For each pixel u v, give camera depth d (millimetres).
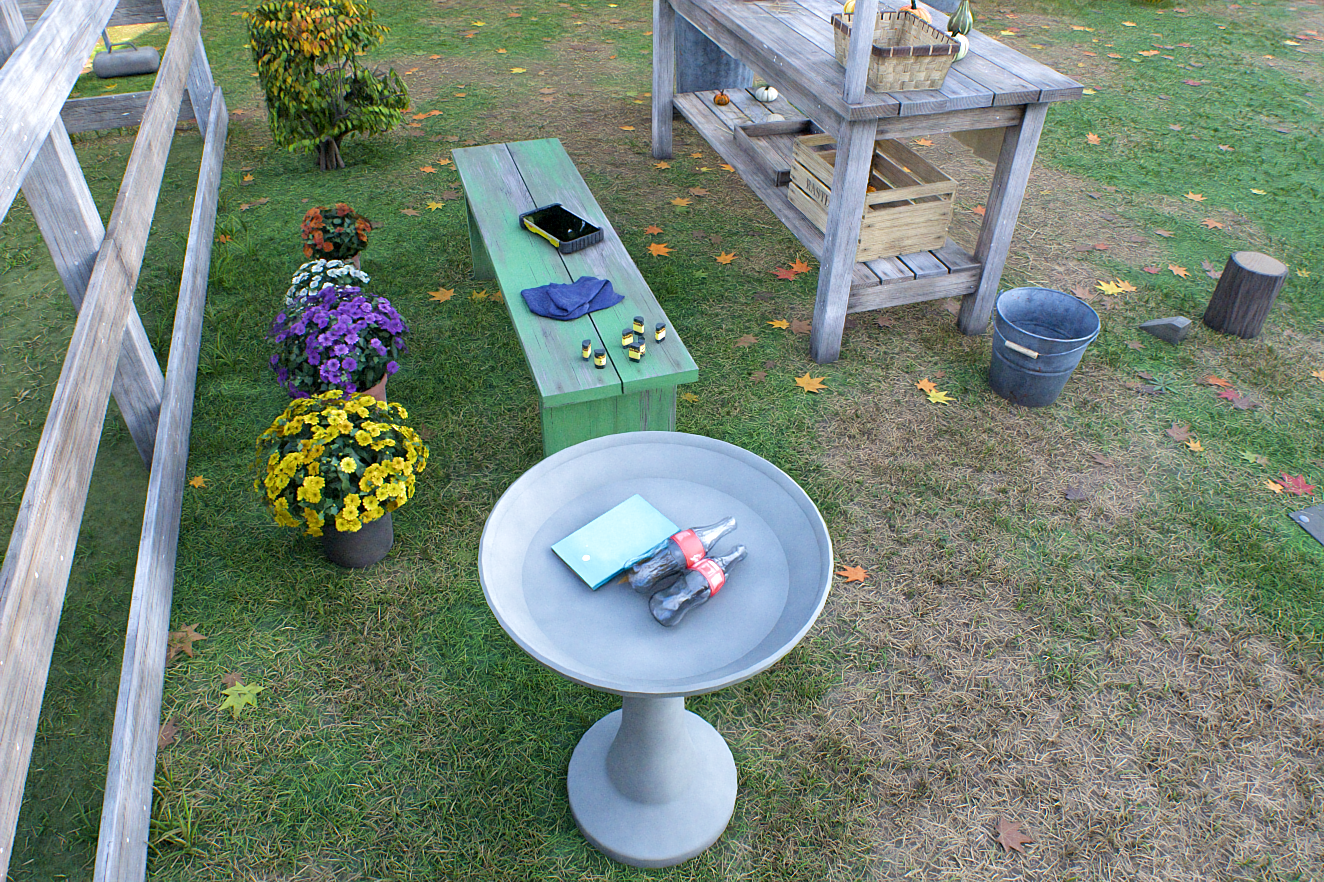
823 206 2852
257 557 2123
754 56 2853
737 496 1440
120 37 5265
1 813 1084
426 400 2613
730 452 1455
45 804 1650
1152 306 3069
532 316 2194
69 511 1484
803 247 3353
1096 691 1885
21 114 1587
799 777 1725
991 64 2495
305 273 2641
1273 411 2642
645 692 1101
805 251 3339
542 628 1238
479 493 2312
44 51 1765
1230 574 2132
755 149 3268
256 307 2974
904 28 2468
